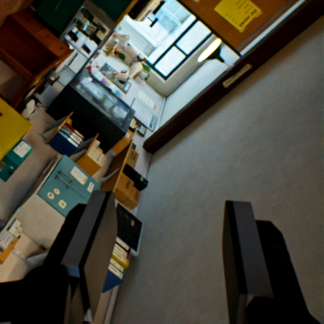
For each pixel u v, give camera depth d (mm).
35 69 3597
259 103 2816
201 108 3791
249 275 75
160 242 2551
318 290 1288
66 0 3600
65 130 3140
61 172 2429
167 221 2695
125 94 5086
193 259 2067
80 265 85
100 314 2351
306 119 2117
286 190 1817
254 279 74
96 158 3133
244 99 3130
